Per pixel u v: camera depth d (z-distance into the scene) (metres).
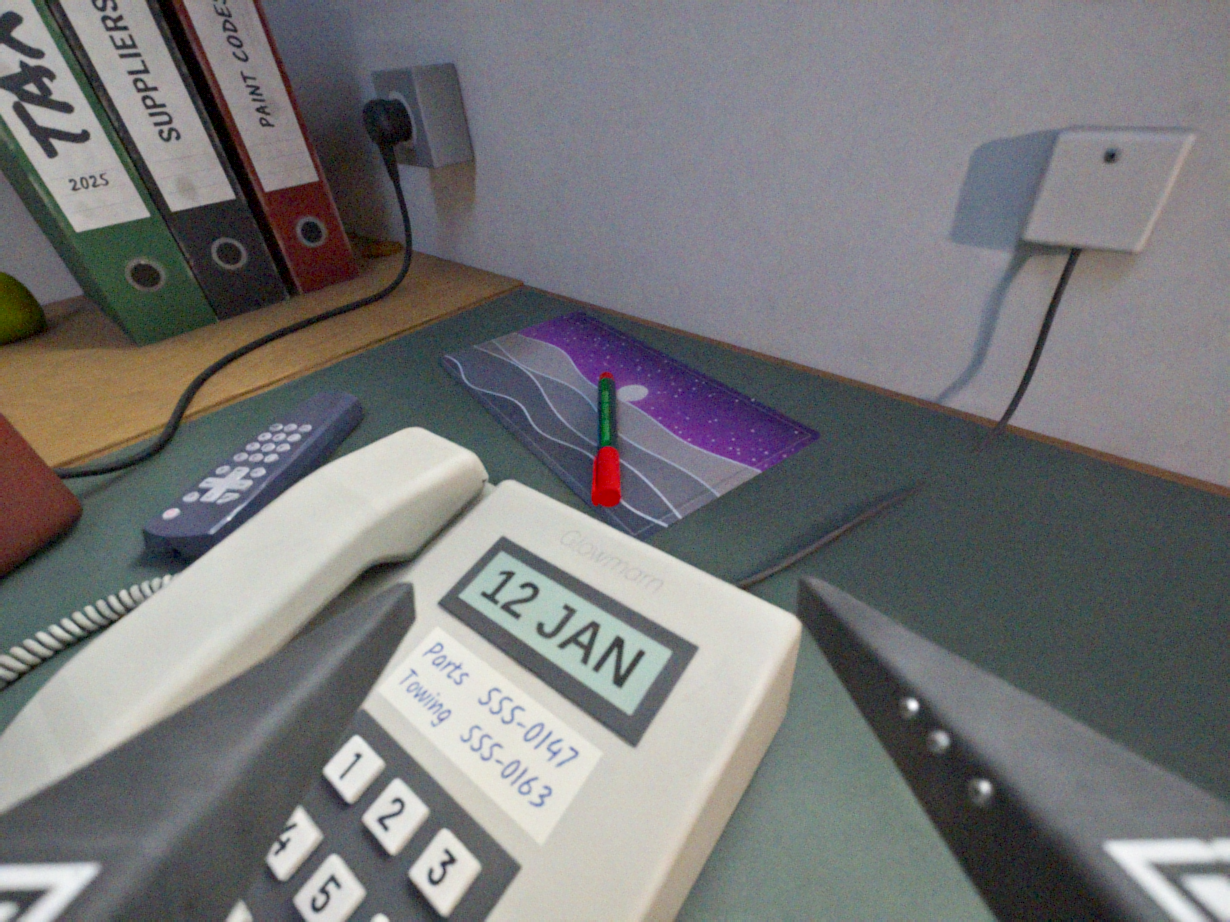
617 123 0.443
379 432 0.394
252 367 0.501
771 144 0.367
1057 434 0.333
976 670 0.093
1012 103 0.276
